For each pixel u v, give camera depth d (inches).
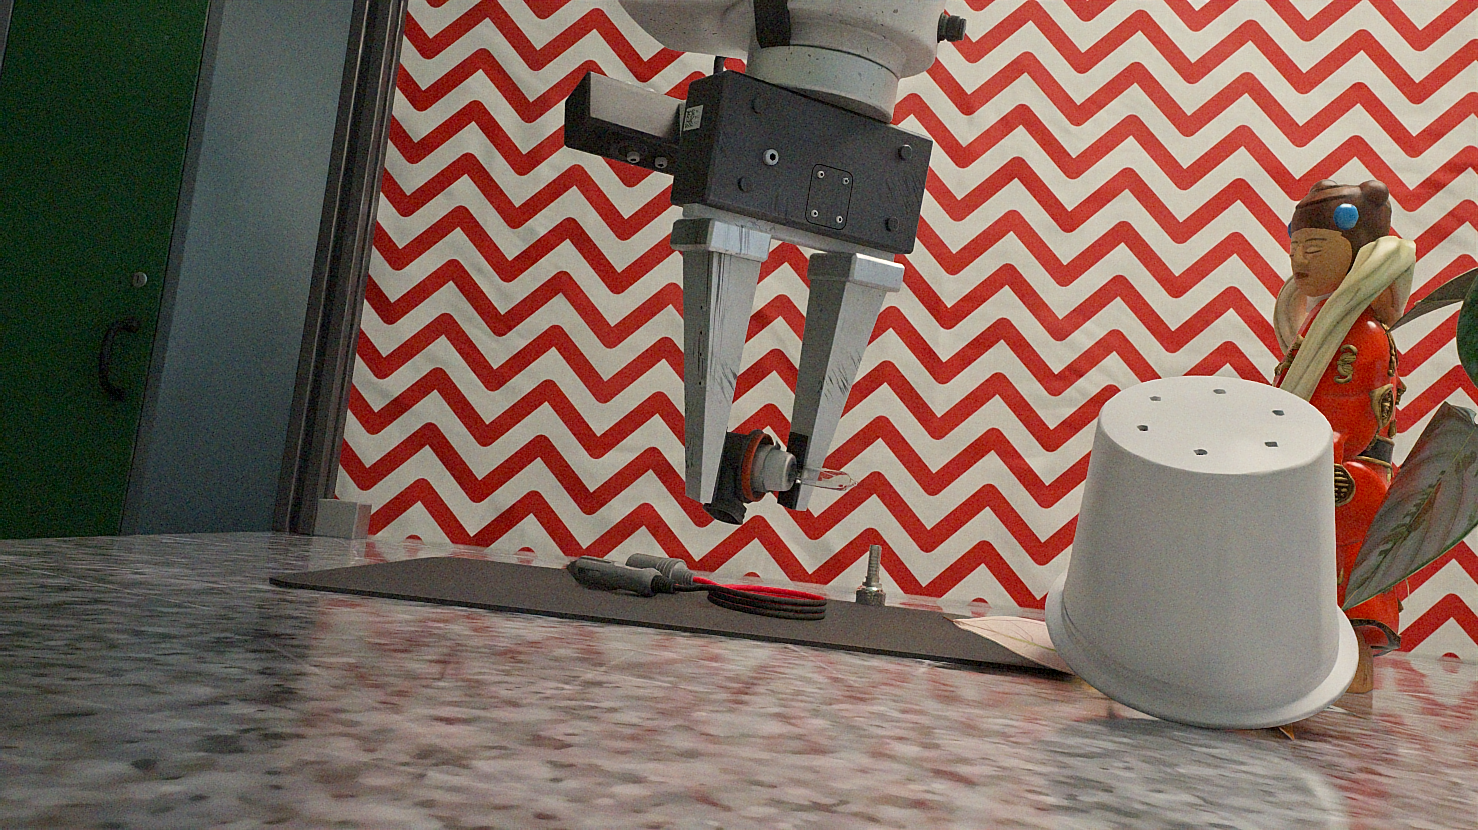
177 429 53.47
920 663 20.41
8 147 53.16
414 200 41.79
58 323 52.14
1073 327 41.02
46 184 52.93
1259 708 16.56
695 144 15.34
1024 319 41.07
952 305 41.16
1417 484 20.97
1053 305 41.12
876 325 41.09
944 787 10.57
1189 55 42.18
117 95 53.38
